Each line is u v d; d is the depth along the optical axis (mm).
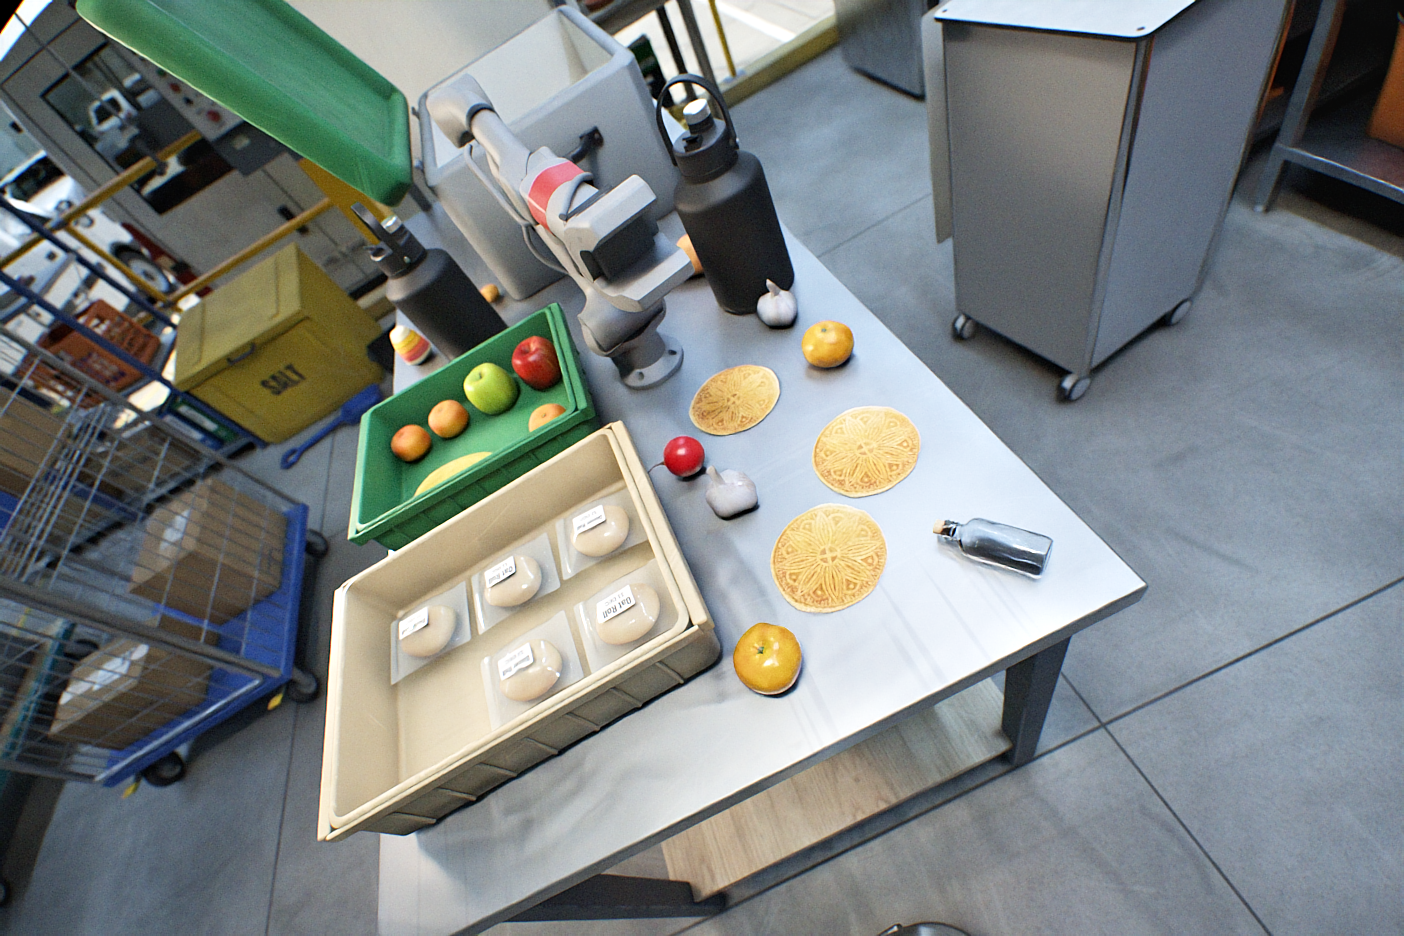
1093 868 1059
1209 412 1427
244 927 1620
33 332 5974
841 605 593
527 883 558
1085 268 1281
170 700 1843
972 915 1084
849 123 2786
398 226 936
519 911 572
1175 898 1001
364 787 607
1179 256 1377
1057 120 1121
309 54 1166
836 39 3292
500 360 997
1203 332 1547
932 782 1061
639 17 2422
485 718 661
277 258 2905
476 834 603
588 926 1307
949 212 1648
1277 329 1479
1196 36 972
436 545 747
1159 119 1053
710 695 594
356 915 1520
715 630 631
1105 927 1013
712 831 1150
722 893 1245
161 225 3543
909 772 1083
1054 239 1303
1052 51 1048
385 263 939
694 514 728
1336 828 976
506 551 793
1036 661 670
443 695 700
